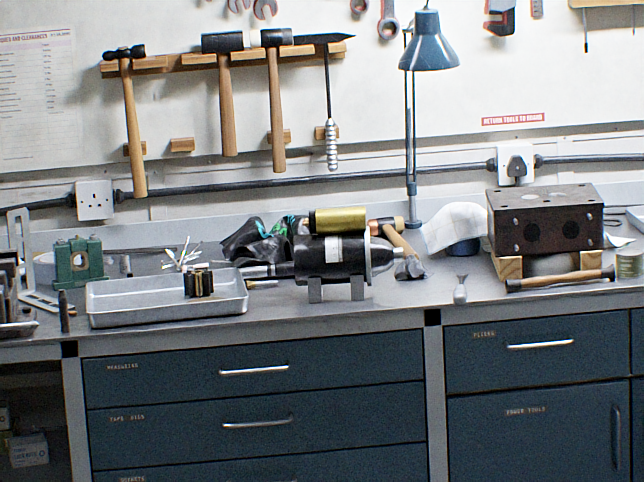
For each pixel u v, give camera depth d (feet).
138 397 12.616
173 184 14.580
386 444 12.863
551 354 12.773
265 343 12.611
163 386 12.613
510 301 12.584
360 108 14.490
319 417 12.742
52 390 14.858
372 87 14.462
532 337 12.736
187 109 14.390
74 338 12.411
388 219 14.363
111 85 14.305
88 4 14.160
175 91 14.353
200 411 12.669
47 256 13.915
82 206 14.435
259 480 12.806
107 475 12.717
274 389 12.675
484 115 14.575
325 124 14.314
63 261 13.485
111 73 14.241
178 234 14.559
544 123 14.624
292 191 14.663
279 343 12.610
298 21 14.310
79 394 12.581
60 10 14.153
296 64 14.380
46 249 14.505
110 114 14.352
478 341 12.713
